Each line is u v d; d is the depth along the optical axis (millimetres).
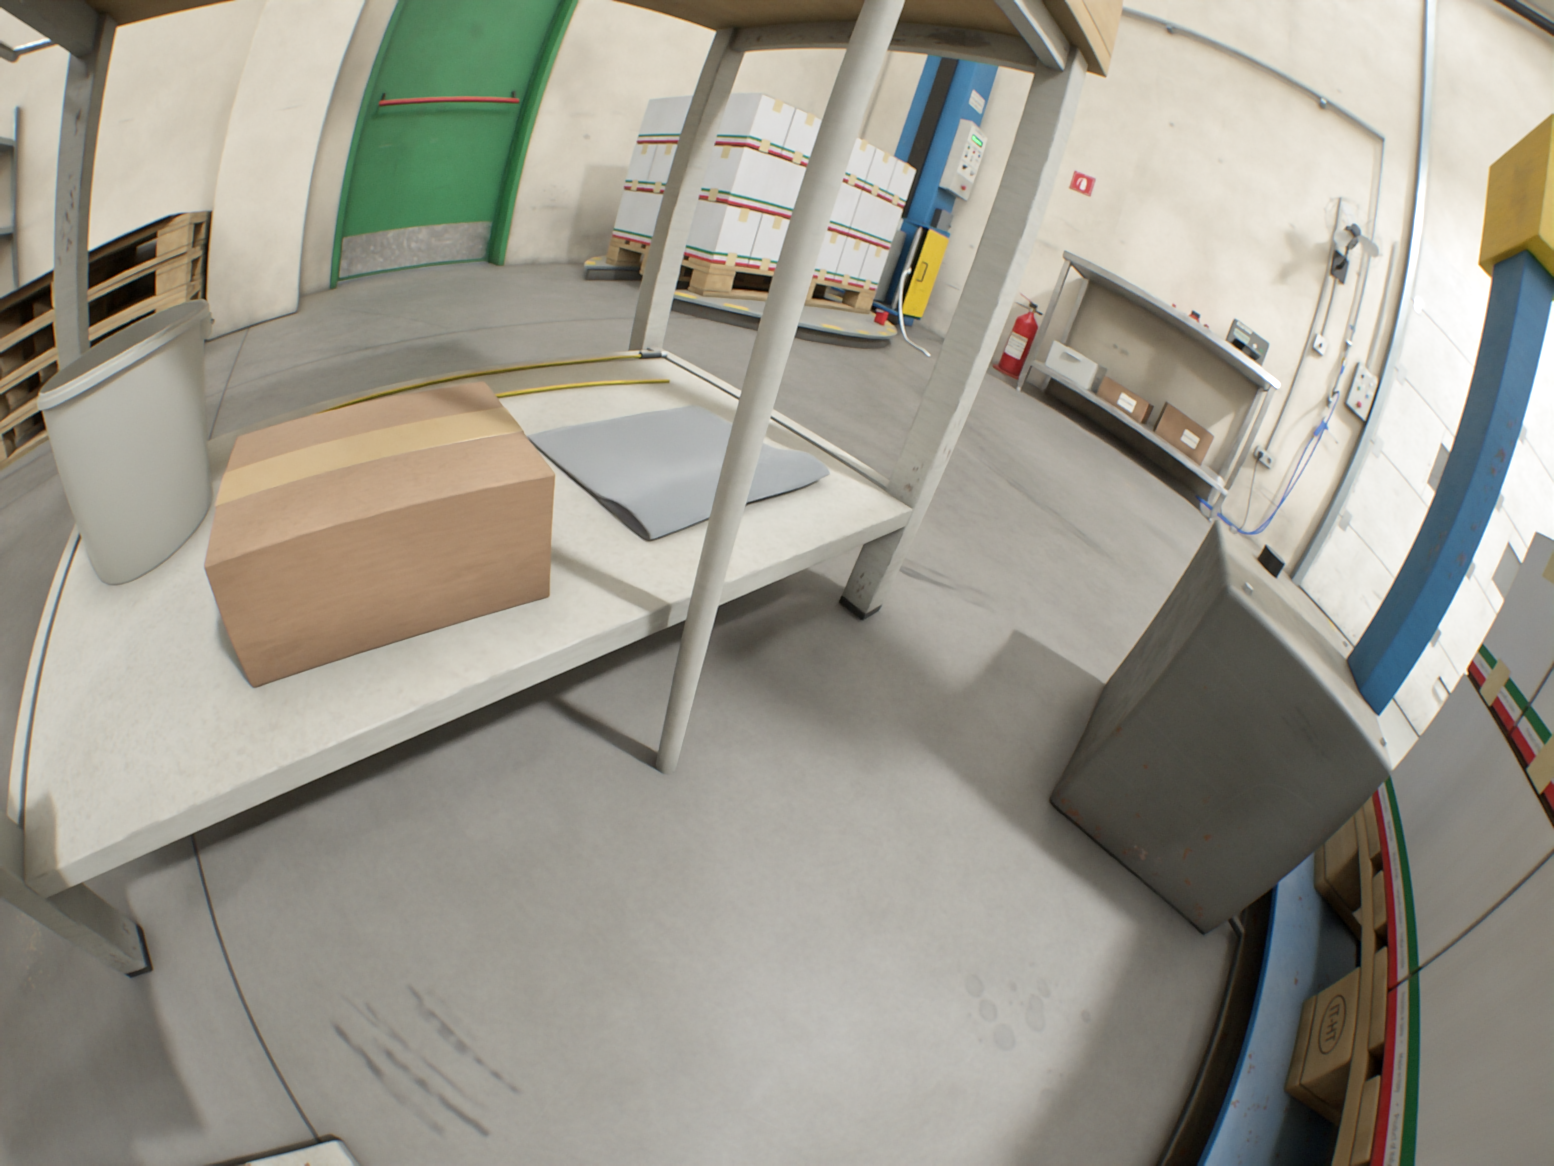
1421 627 249
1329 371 1689
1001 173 2777
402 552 279
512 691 339
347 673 277
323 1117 128
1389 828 285
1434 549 228
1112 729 514
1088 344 2901
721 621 690
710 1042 314
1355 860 340
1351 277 1262
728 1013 337
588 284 2188
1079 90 334
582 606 388
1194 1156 159
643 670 596
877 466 1216
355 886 309
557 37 1512
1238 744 392
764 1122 263
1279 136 1136
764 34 520
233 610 203
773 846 472
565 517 464
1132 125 1936
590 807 453
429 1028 247
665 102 1772
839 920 425
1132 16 1311
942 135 2542
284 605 231
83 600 168
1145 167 2053
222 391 816
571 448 553
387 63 1084
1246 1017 306
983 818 547
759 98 1491
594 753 498
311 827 326
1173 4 980
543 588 375
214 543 189
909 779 570
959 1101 288
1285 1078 162
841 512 599
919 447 626
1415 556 274
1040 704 723
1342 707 292
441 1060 229
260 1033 152
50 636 118
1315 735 319
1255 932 418
